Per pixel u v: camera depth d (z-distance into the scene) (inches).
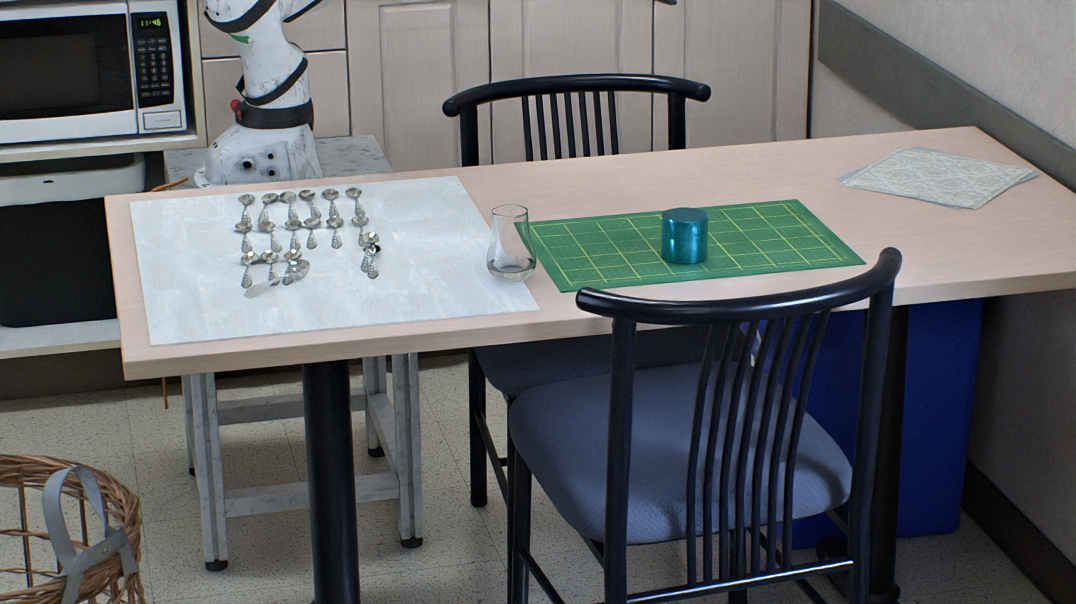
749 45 174.07
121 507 117.48
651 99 173.79
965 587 142.97
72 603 106.89
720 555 116.72
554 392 128.05
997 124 141.20
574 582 144.34
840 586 141.12
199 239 124.52
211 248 123.02
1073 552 137.52
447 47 168.24
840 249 121.48
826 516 147.50
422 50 167.86
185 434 167.68
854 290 109.22
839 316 141.57
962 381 145.45
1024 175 133.80
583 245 122.70
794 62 175.50
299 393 161.35
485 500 155.08
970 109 145.17
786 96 176.42
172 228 126.42
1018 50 138.39
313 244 123.20
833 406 144.18
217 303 114.75
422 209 129.09
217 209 129.62
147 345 109.57
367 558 147.96
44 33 161.41
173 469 161.75
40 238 170.29
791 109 176.94
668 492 117.11
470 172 136.22
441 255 121.38
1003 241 122.63
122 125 165.24
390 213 128.47
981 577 144.23
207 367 108.59
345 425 125.53
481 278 117.80
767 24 173.78
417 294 115.61
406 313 113.00
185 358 108.15
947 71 149.39
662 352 133.73
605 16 170.34
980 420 149.94
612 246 122.47
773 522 116.99
